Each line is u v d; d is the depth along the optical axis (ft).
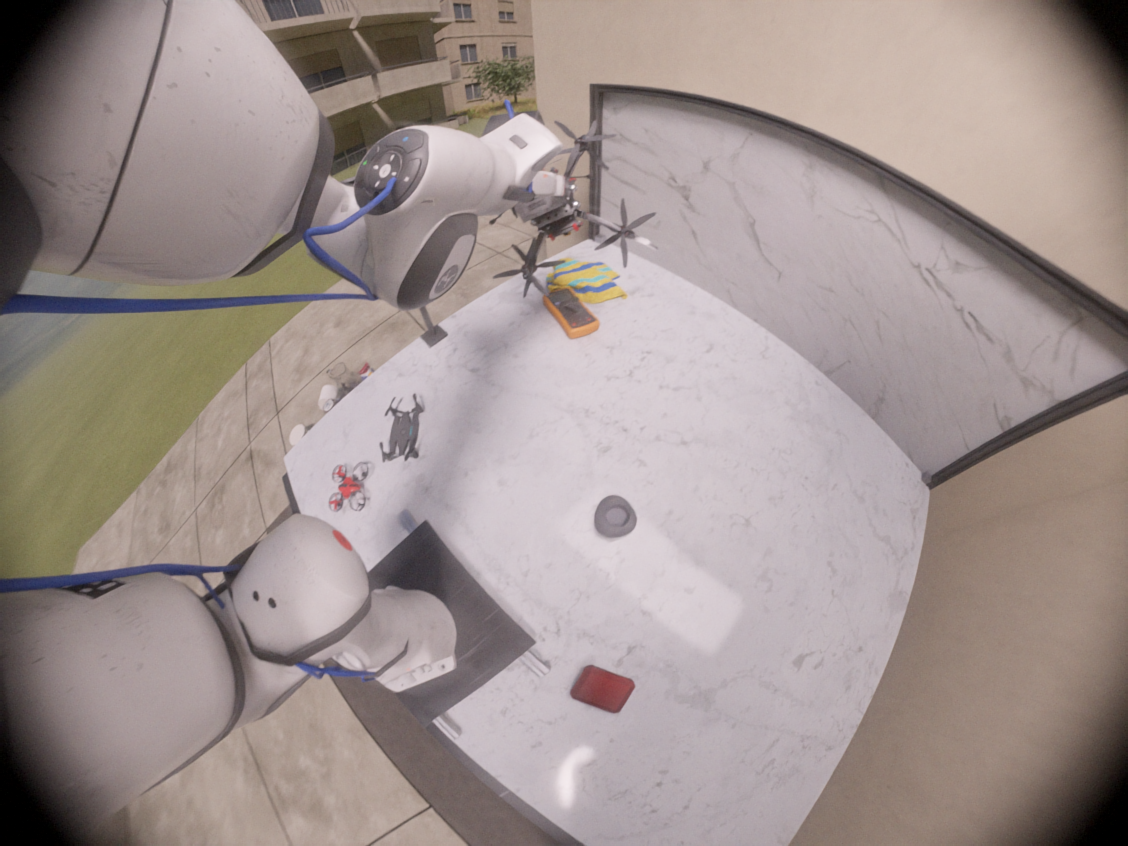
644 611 1.611
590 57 2.009
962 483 1.719
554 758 1.107
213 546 3.479
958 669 0.976
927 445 1.712
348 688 2.722
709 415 2.260
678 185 2.337
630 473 2.052
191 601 0.233
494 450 2.148
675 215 2.620
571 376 2.449
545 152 0.795
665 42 1.474
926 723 0.909
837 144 1.031
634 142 2.238
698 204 2.354
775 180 1.654
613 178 2.743
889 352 1.735
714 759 1.017
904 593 1.346
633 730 1.204
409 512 1.898
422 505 1.947
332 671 0.554
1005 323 0.770
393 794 1.855
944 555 1.901
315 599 0.509
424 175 0.504
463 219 0.744
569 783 1.000
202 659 0.191
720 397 2.340
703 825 0.751
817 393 2.362
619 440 2.172
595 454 2.124
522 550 1.814
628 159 2.443
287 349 6.301
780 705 1.150
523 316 2.809
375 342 6.068
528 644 1.453
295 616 0.459
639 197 2.734
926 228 0.946
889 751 0.983
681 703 1.278
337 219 0.658
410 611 1.207
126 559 2.789
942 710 0.875
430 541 1.745
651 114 1.875
